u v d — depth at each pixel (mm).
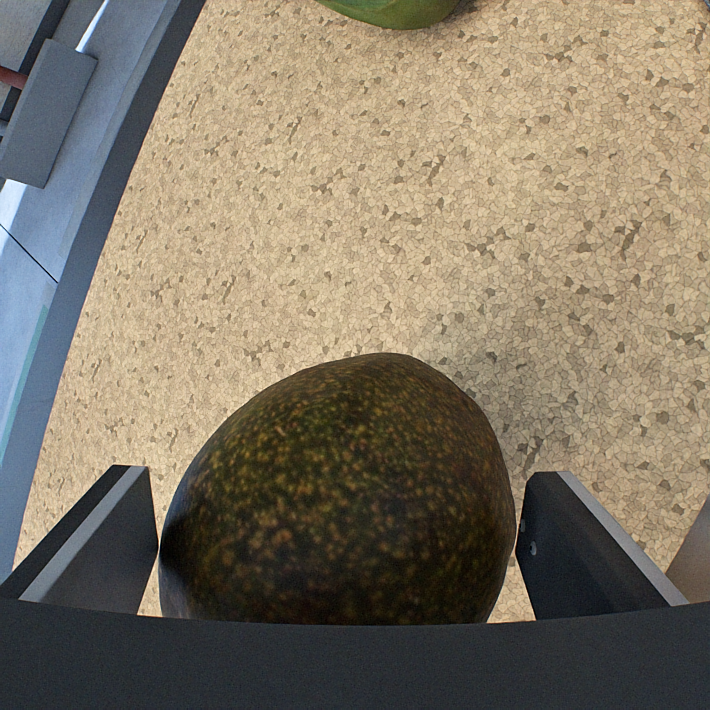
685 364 180
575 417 199
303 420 110
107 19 1953
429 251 237
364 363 131
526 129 218
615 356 193
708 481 172
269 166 290
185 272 316
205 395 298
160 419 316
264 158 292
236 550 97
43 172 1997
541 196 213
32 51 2185
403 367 134
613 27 200
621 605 71
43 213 2006
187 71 337
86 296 374
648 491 182
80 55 1876
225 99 314
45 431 389
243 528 99
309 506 99
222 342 295
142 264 338
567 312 204
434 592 98
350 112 265
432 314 233
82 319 368
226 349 293
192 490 110
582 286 202
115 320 347
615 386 192
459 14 238
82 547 82
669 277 185
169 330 318
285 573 94
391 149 251
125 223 352
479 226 226
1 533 420
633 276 192
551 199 210
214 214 308
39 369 401
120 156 371
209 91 323
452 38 239
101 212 375
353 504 99
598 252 199
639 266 191
